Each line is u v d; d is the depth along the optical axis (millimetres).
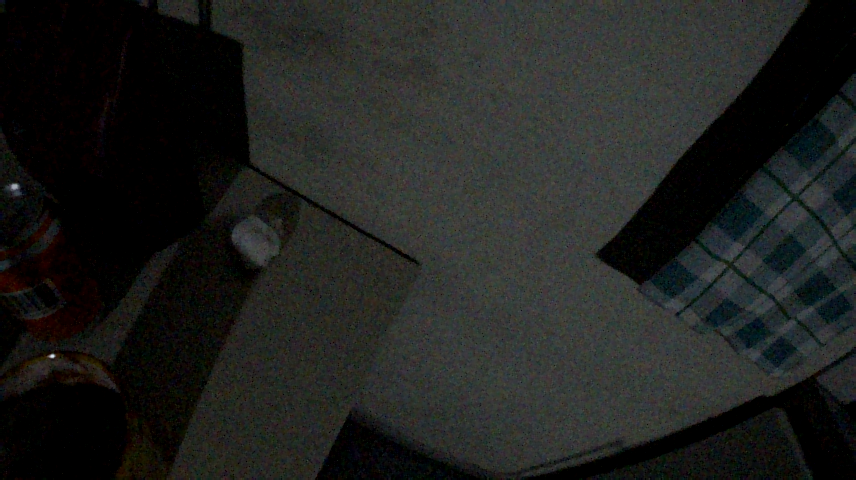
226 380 195
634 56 199
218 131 376
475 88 256
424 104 278
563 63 221
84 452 112
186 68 332
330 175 358
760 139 189
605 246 298
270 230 271
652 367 369
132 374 163
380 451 794
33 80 138
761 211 159
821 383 272
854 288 156
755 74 167
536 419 529
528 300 370
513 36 222
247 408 189
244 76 315
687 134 214
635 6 179
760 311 204
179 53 322
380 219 371
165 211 222
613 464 569
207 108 359
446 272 386
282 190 370
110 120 149
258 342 228
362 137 317
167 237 233
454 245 358
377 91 284
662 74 198
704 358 331
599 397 438
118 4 124
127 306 192
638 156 240
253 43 288
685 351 336
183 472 140
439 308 427
